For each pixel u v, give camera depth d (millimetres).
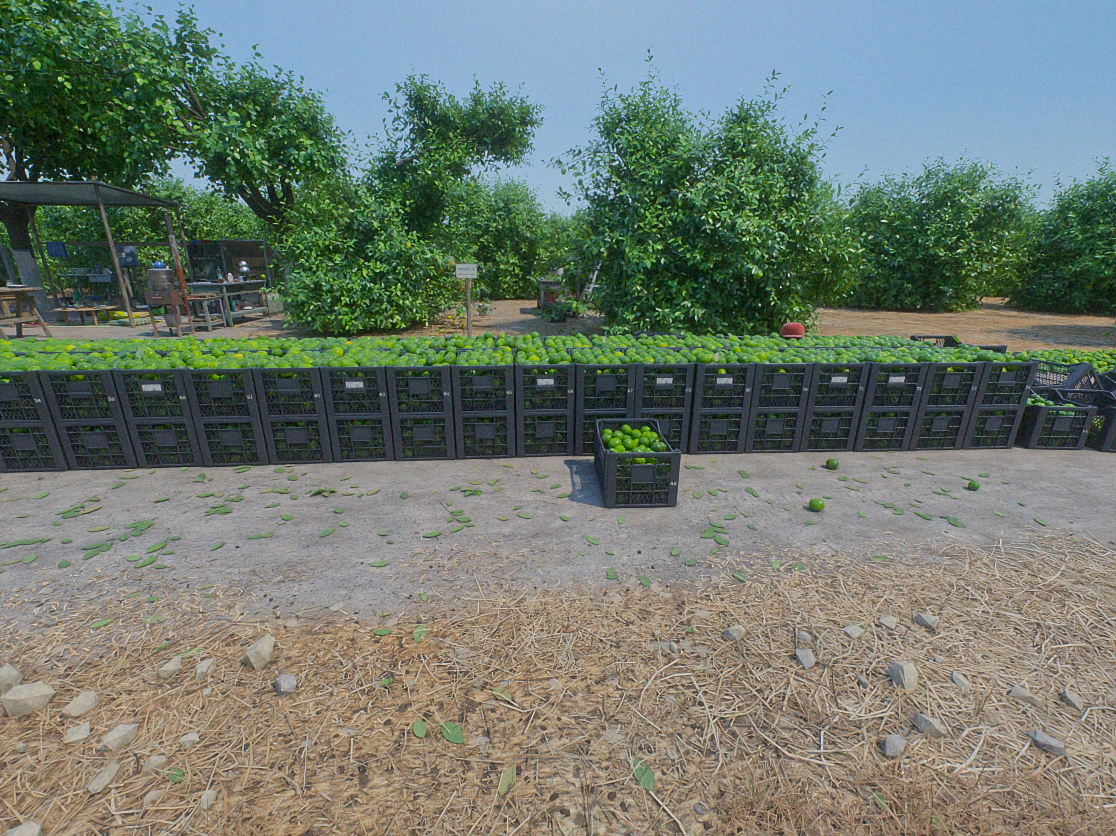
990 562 1974
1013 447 3221
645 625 1623
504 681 1401
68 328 8292
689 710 1318
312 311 7193
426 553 2013
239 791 1110
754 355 3124
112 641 1535
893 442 3137
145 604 1701
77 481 2638
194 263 11253
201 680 1400
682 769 1161
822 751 1197
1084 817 1070
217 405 2729
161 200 9207
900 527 2236
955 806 1081
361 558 1977
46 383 2610
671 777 1148
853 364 2945
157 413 2731
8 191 8045
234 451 2817
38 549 2020
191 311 11061
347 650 1512
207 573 1873
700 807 1082
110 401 2669
